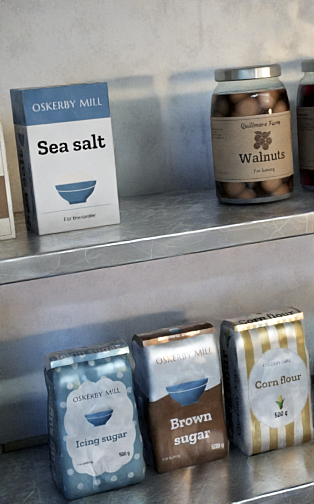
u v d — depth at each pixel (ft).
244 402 3.604
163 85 3.900
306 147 3.598
